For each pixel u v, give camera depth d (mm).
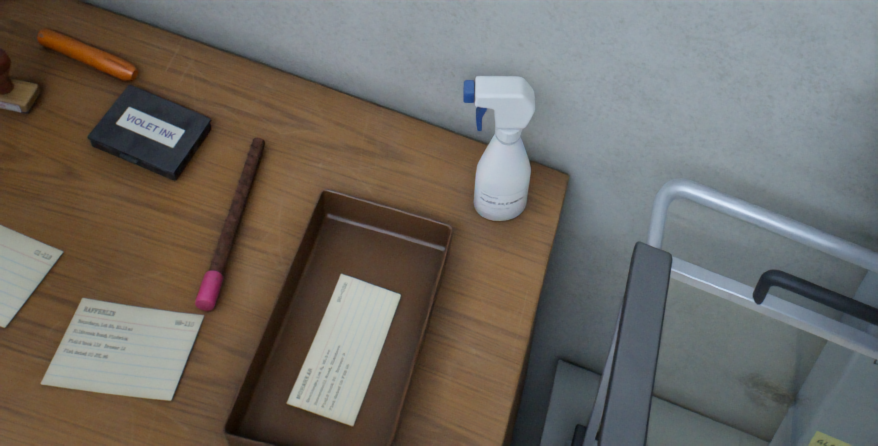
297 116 1173
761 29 978
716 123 1083
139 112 1117
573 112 1133
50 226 1038
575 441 1333
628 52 1047
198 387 968
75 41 1156
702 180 1152
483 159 1085
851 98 1007
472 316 1063
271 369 987
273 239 1073
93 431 930
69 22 1192
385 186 1138
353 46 1156
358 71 1184
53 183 1066
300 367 993
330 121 1178
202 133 1123
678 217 1210
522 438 1715
